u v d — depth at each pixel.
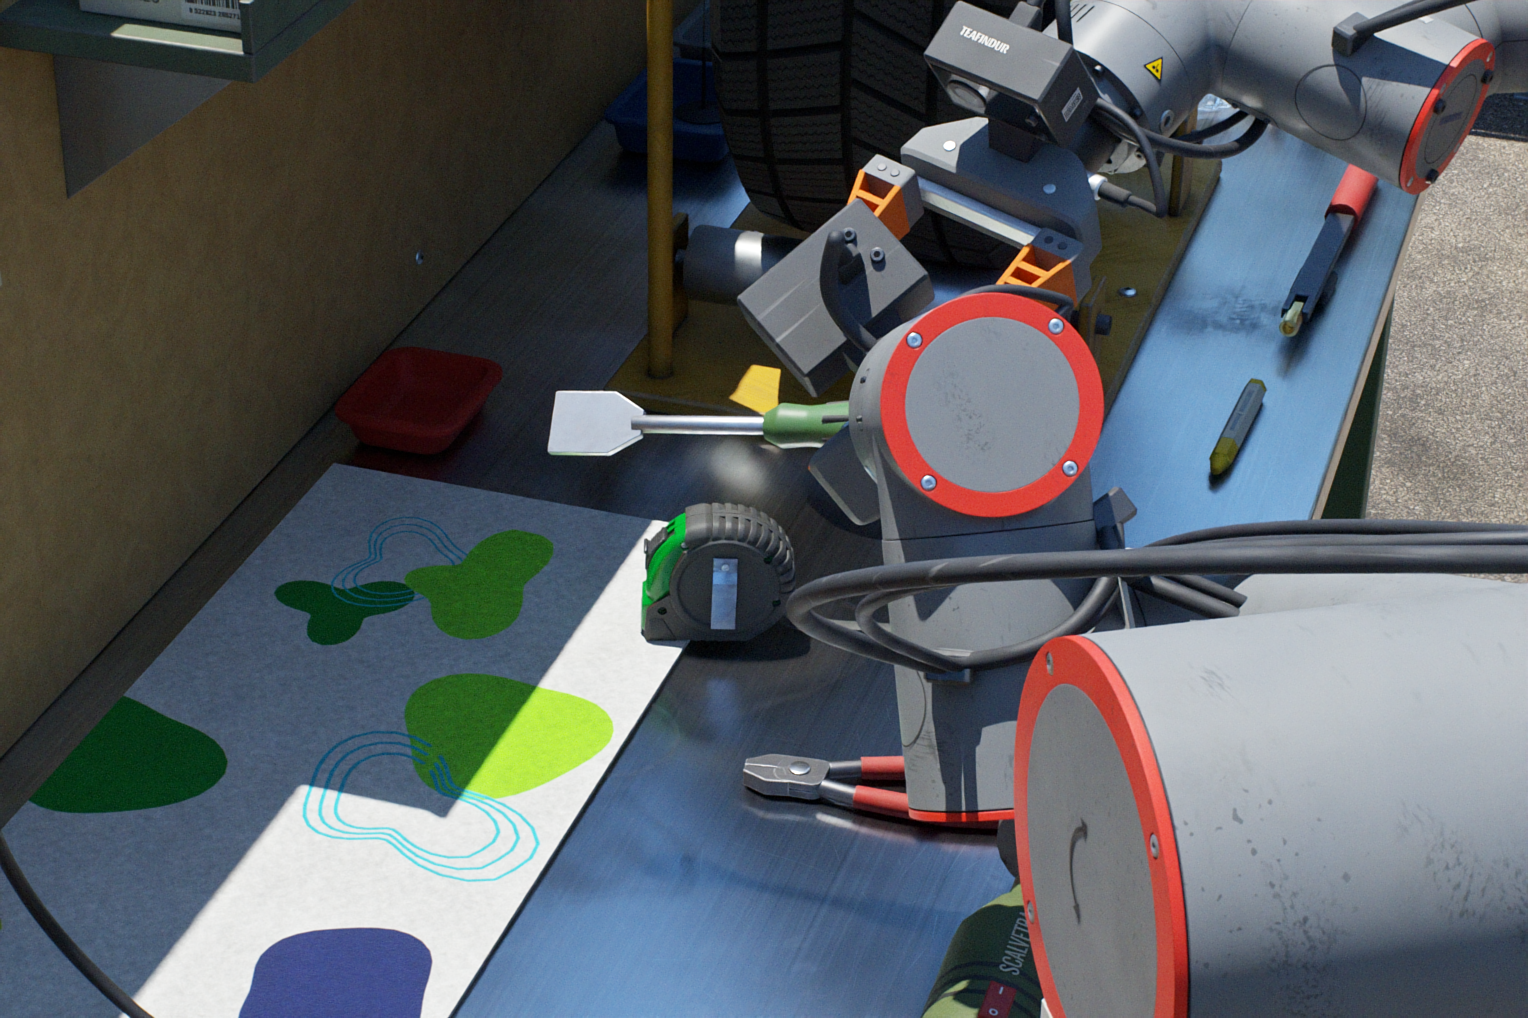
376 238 1.922
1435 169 1.477
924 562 0.847
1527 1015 0.701
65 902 1.460
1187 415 1.907
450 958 1.428
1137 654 0.706
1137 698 0.691
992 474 1.087
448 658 1.648
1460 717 0.695
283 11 1.425
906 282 1.246
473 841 1.507
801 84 1.716
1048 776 0.749
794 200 1.825
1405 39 1.435
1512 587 0.744
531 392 1.920
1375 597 0.998
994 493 1.087
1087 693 0.712
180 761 1.562
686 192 2.183
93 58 1.431
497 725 1.594
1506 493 3.606
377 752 1.571
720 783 1.561
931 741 1.107
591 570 1.728
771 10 1.687
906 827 1.530
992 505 1.087
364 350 1.933
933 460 1.085
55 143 1.516
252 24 1.396
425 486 1.807
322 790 1.542
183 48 1.413
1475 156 4.454
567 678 1.633
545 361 1.956
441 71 1.977
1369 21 1.426
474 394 1.864
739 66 1.725
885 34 1.674
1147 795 0.677
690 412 1.890
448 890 1.473
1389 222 2.158
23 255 1.504
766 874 1.495
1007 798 1.094
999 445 1.087
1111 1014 0.719
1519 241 4.206
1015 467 1.087
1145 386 1.940
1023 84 1.380
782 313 1.251
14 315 1.506
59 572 1.595
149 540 1.689
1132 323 1.989
